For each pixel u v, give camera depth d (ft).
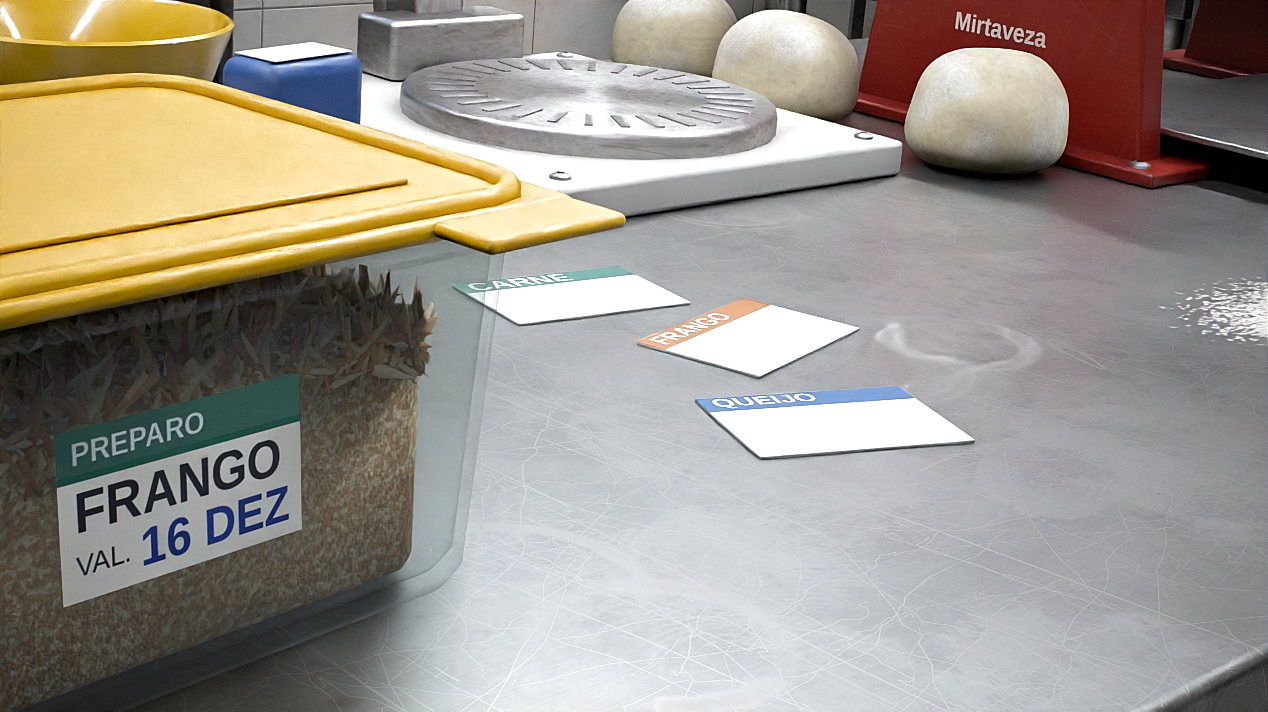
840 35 3.399
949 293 2.473
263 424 1.309
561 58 3.590
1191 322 2.431
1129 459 1.938
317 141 1.561
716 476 1.810
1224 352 2.318
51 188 1.335
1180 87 3.709
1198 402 2.128
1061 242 2.777
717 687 1.413
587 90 3.095
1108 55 3.253
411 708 1.349
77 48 2.583
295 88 2.353
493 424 1.897
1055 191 3.097
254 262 1.234
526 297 2.301
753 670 1.443
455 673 1.403
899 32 3.582
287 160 1.467
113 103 1.618
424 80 3.072
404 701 1.358
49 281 1.131
